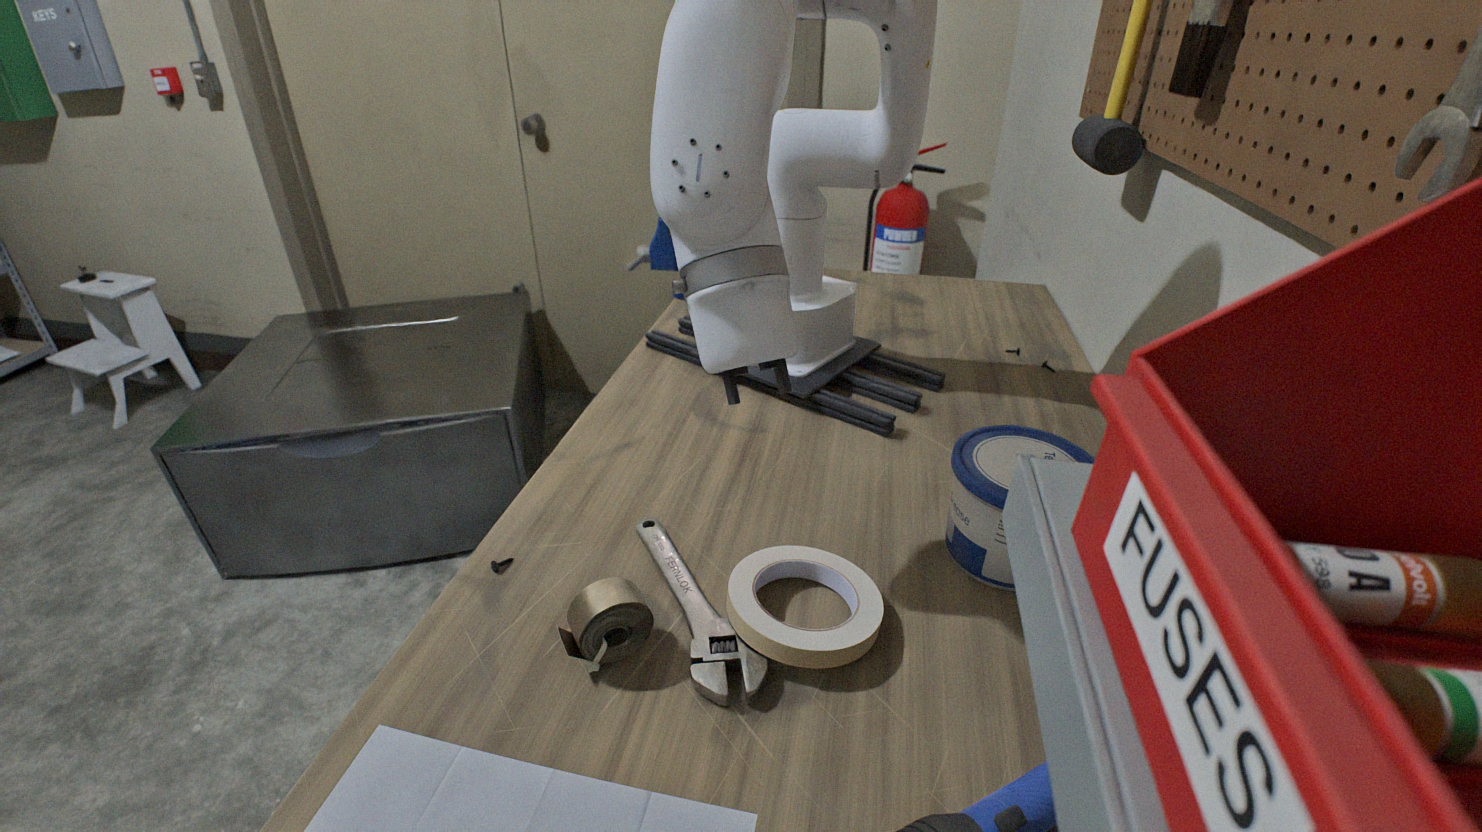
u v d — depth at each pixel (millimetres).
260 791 1225
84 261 2672
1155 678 136
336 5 2008
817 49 1690
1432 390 154
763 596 514
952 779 384
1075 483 222
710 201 389
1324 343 154
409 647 469
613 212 2191
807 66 1717
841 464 666
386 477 1628
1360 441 165
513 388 1722
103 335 2569
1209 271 574
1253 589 98
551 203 2220
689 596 500
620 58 1929
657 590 520
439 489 1688
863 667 455
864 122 660
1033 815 335
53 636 1532
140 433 2380
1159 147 648
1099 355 840
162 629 1568
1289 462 172
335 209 2409
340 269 2549
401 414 1611
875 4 507
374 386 1745
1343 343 153
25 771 1222
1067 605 175
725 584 525
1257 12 474
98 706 1368
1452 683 120
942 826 321
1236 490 117
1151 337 686
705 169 385
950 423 733
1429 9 304
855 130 660
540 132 2093
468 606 504
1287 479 175
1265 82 460
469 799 373
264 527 1634
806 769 392
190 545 1842
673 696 436
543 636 480
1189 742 120
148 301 2443
